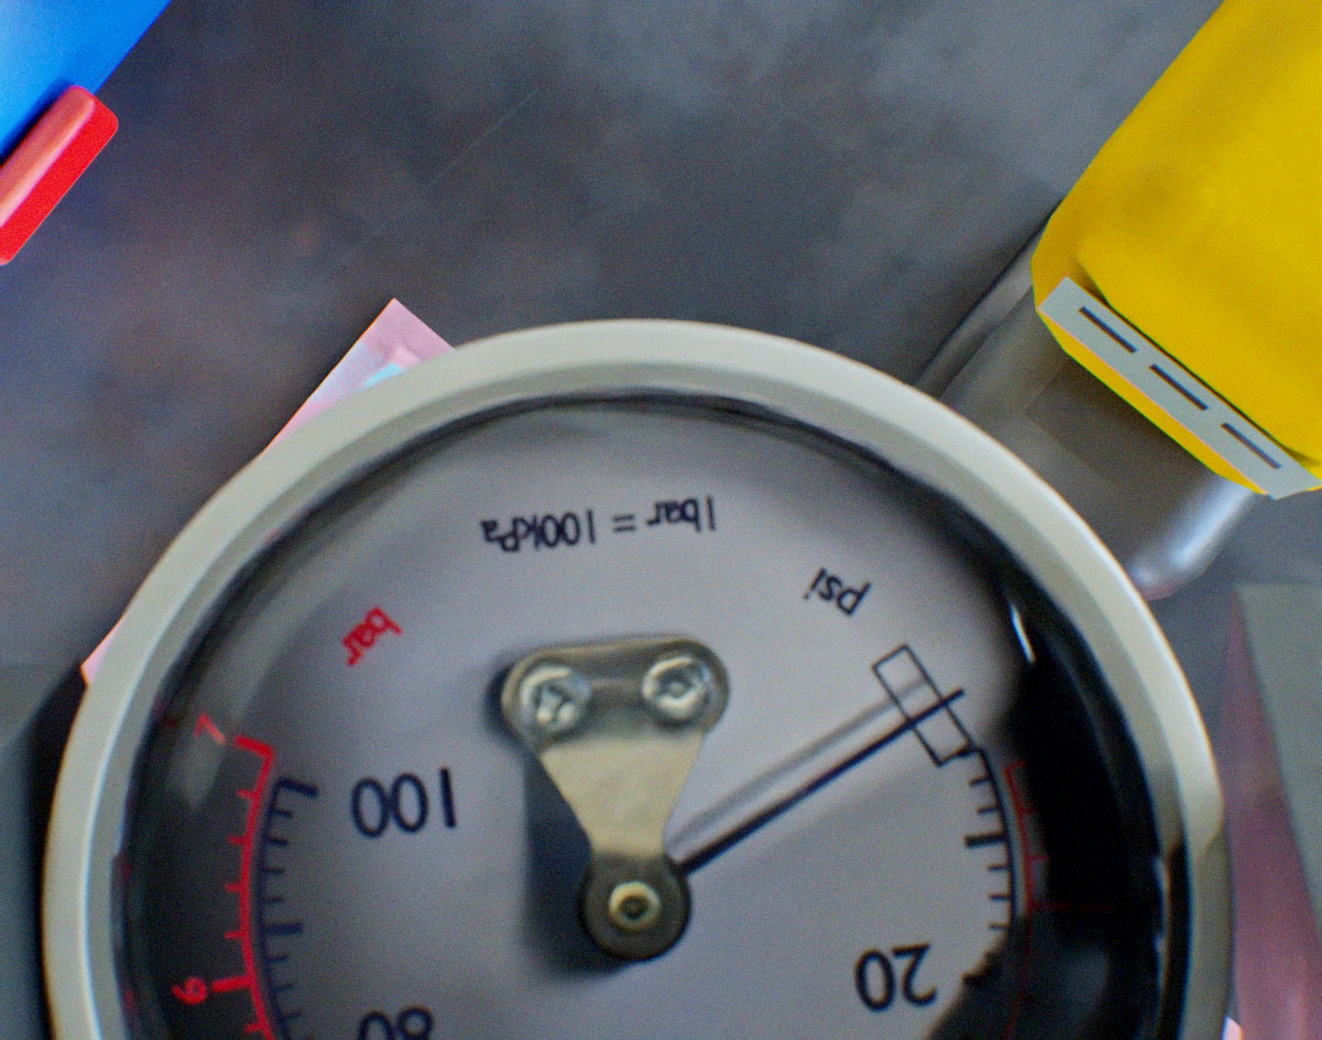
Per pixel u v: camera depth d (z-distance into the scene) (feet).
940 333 1.229
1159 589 0.871
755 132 1.243
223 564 0.383
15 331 1.258
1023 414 0.864
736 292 1.237
